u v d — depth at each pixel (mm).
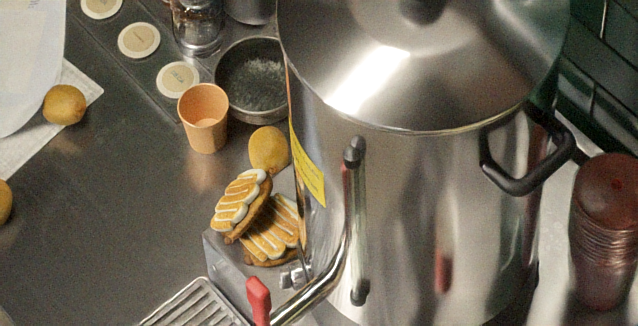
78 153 1931
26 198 1898
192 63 1996
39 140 1943
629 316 1660
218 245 1734
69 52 2020
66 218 1880
